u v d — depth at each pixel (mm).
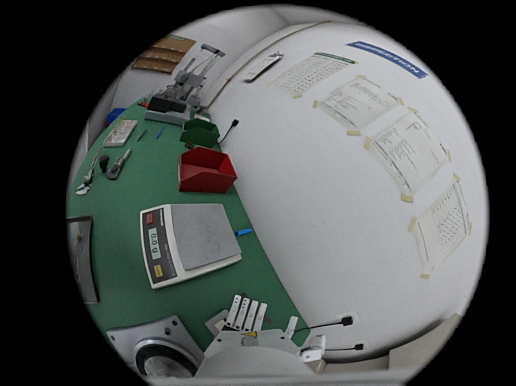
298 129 370
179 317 146
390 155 216
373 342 205
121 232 121
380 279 249
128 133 143
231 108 607
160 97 201
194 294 209
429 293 115
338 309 321
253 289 338
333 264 338
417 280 165
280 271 452
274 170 439
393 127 186
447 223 103
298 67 308
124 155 142
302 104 345
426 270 147
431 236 148
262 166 470
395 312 191
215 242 267
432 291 107
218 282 275
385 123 199
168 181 294
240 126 546
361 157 271
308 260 386
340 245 326
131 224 153
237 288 304
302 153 373
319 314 361
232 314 193
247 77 483
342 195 316
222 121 663
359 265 292
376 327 221
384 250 249
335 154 313
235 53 563
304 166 374
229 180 422
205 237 253
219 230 293
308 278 387
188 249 207
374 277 261
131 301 75
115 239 100
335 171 320
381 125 210
